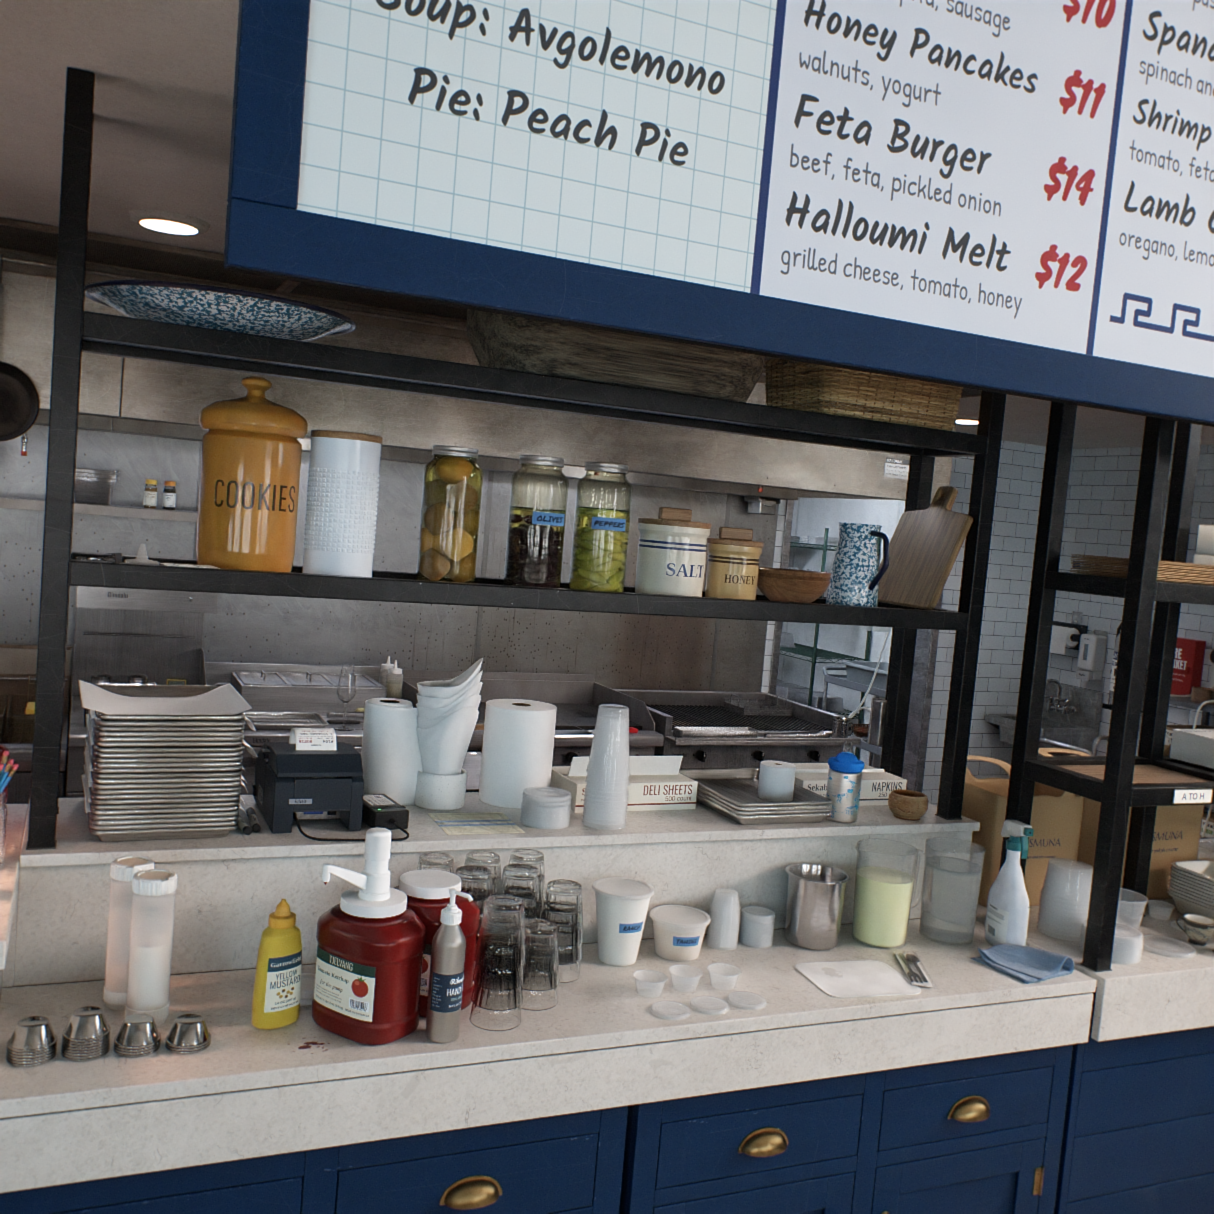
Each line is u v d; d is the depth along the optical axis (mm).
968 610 2645
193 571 1966
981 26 1752
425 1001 1906
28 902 1900
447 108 1446
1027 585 6585
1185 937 2680
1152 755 2772
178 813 2010
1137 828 2796
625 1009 2017
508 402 2387
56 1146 1593
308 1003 1927
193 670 4667
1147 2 1876
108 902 1950
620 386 2245
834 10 1650
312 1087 1729
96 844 1964
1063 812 2819
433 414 3849
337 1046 1791
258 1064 1713
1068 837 2836
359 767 2164
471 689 2366
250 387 2083
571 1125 1951
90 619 4497
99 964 1954
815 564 8791
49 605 1883
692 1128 2048
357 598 2082
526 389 2170
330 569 2129
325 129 1390
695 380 2313
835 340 1691
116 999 1845
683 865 2389
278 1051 1758
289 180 1369
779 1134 2115
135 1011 1789
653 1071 1963
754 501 5667
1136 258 1920
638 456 4161
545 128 1498
